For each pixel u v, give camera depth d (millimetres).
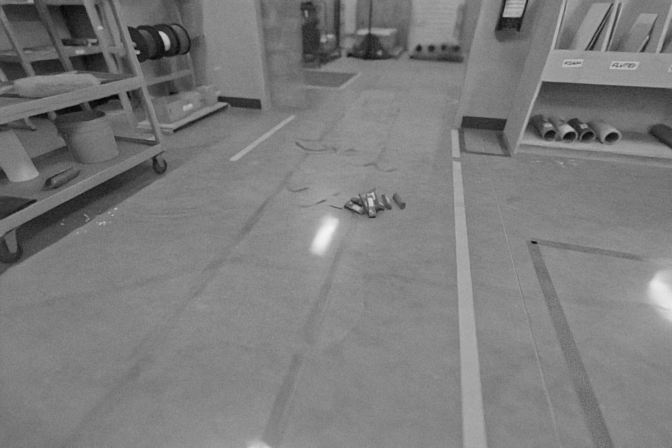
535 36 2201
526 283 1189
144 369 901
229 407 817
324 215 1564
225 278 1200
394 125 2740
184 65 3098
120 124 2718
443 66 5408
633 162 2096
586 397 843
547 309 1088
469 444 751
